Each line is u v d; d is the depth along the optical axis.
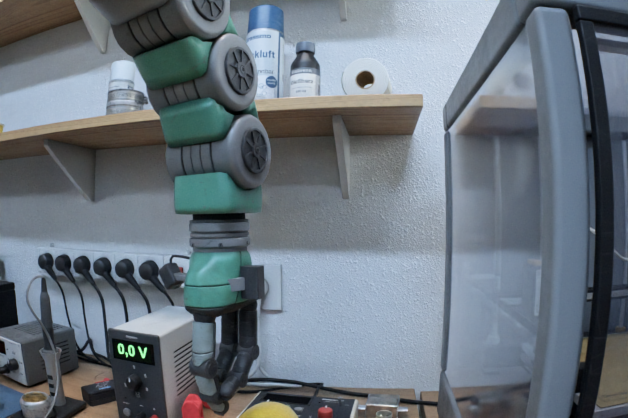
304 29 0.765
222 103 0.350
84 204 0.831
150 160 0.807
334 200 0.747
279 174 0.764
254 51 0.654
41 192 0.855
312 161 0.755
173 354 0.560
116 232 0.816
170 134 0.370
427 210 0.722
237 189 0.374
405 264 0.725
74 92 0.847
